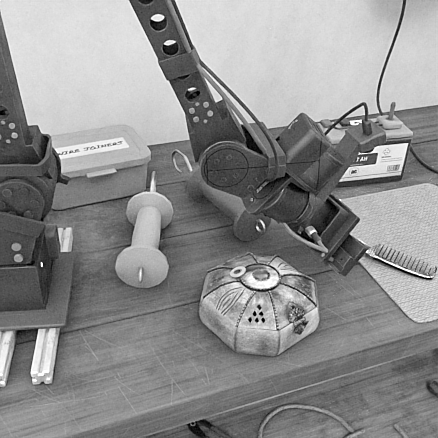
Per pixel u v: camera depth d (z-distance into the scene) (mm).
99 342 713
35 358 661
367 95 1258
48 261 754
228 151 643
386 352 747
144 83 1057
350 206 978
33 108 1007
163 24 602
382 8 1156
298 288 714
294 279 729
